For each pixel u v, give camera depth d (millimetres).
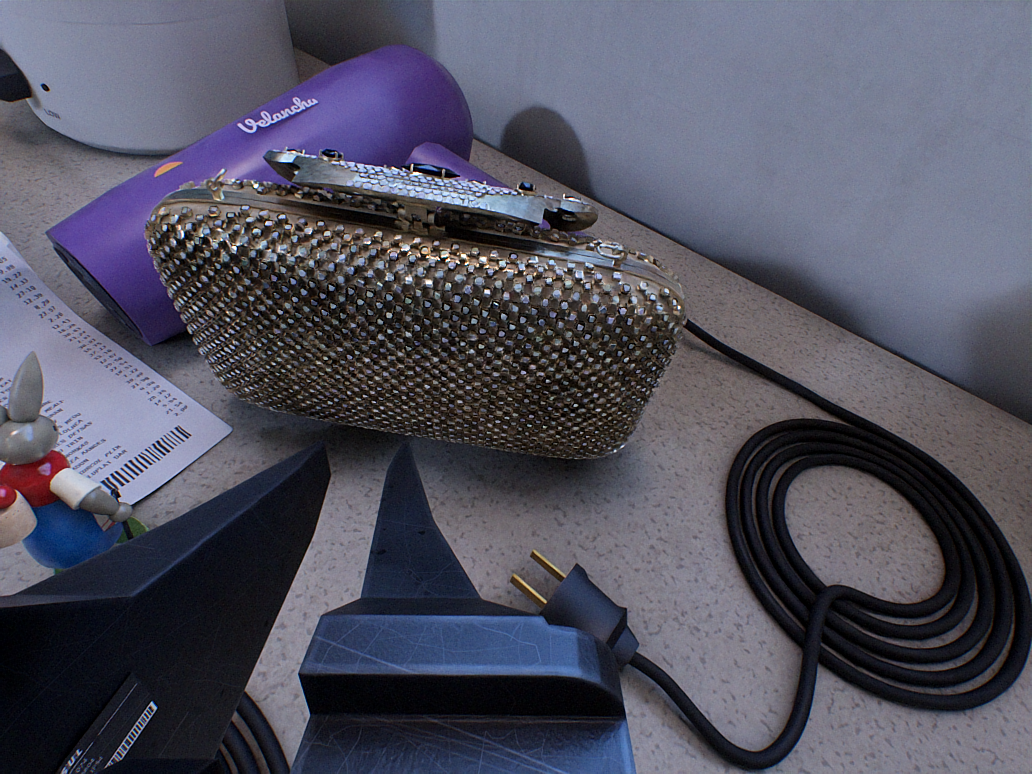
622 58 340
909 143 275
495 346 172
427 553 80
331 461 231
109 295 221
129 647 71
